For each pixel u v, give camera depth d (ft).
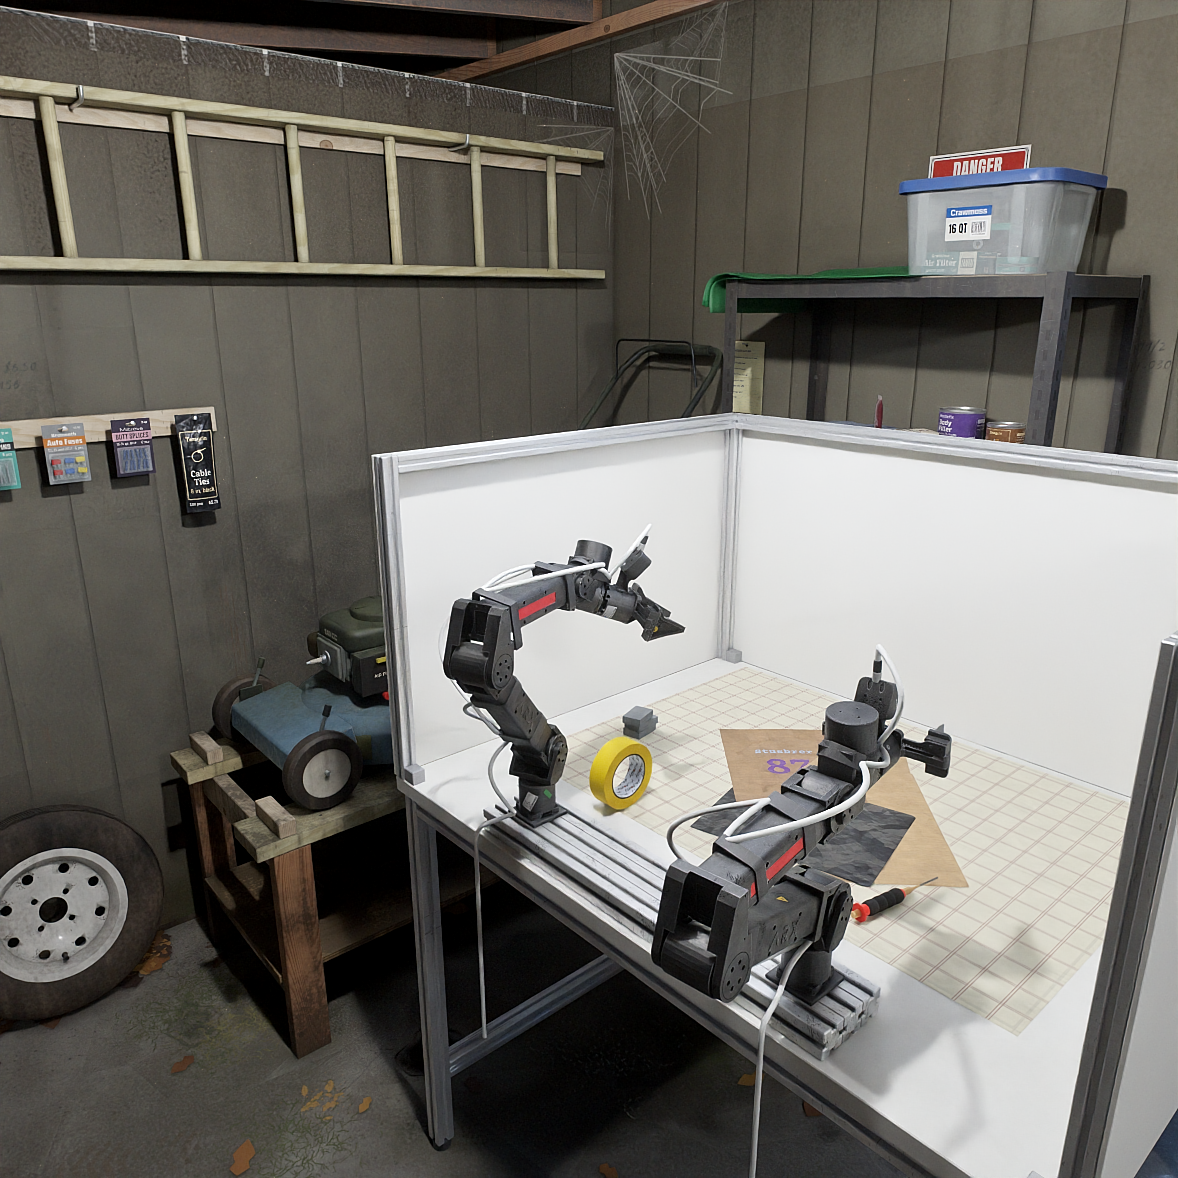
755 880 3.124
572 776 5.761
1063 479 5.432
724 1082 7.167
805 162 8.495
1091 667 5.525
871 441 6.212
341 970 8.379
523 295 9.932
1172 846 2.431
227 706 8.097
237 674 8.817
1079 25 6.578
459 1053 6.507
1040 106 6.878
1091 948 4.214
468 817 5.309
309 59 7.990
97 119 7.038
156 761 8.500
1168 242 6.424
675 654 7.330
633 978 8.277
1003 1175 3.119
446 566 5.697
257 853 6.744
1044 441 6.043
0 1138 6.676
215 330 8.010
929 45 7.413
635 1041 7.569
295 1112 6.903
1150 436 6.748
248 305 8.124
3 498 7.254
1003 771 5.809
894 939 4.280
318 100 8.115
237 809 7.596
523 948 8.665
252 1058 7.398
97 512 7.714
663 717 6.576
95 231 7.250
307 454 8.777
